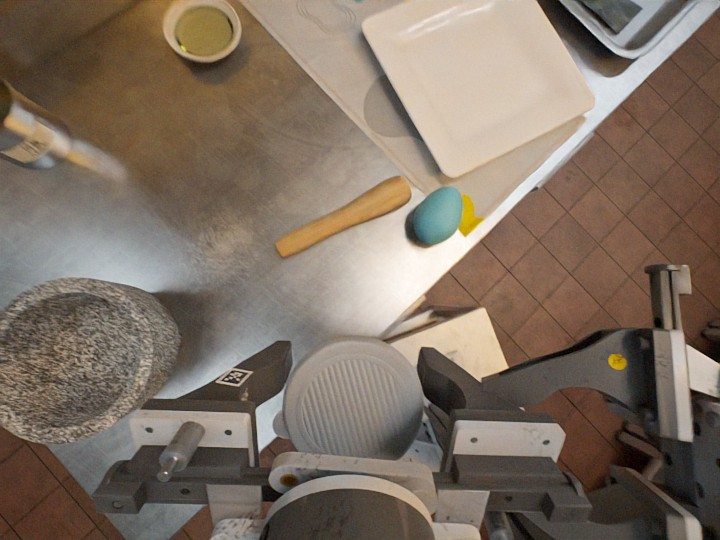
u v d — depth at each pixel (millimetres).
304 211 411
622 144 1431
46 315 304
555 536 130
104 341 350
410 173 429
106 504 103
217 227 400
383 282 408
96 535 1075
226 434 114
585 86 443
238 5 440
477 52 453
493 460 118
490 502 114
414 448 735
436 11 445
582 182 1391
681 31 496
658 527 115
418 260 416
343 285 404
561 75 447
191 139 411
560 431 117
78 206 389
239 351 383
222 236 399
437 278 415
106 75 413
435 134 418
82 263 381
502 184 438
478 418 121
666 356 123
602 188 1395
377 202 382
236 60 430
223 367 380
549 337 1290
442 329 785
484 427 117
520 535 335
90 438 359
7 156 353
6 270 373
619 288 1342
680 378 121
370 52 447
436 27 449
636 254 1368
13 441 1090
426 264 416
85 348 345
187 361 377
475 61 451
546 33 451
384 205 385
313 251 406
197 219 399
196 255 393
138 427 112
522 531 349
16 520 1061
